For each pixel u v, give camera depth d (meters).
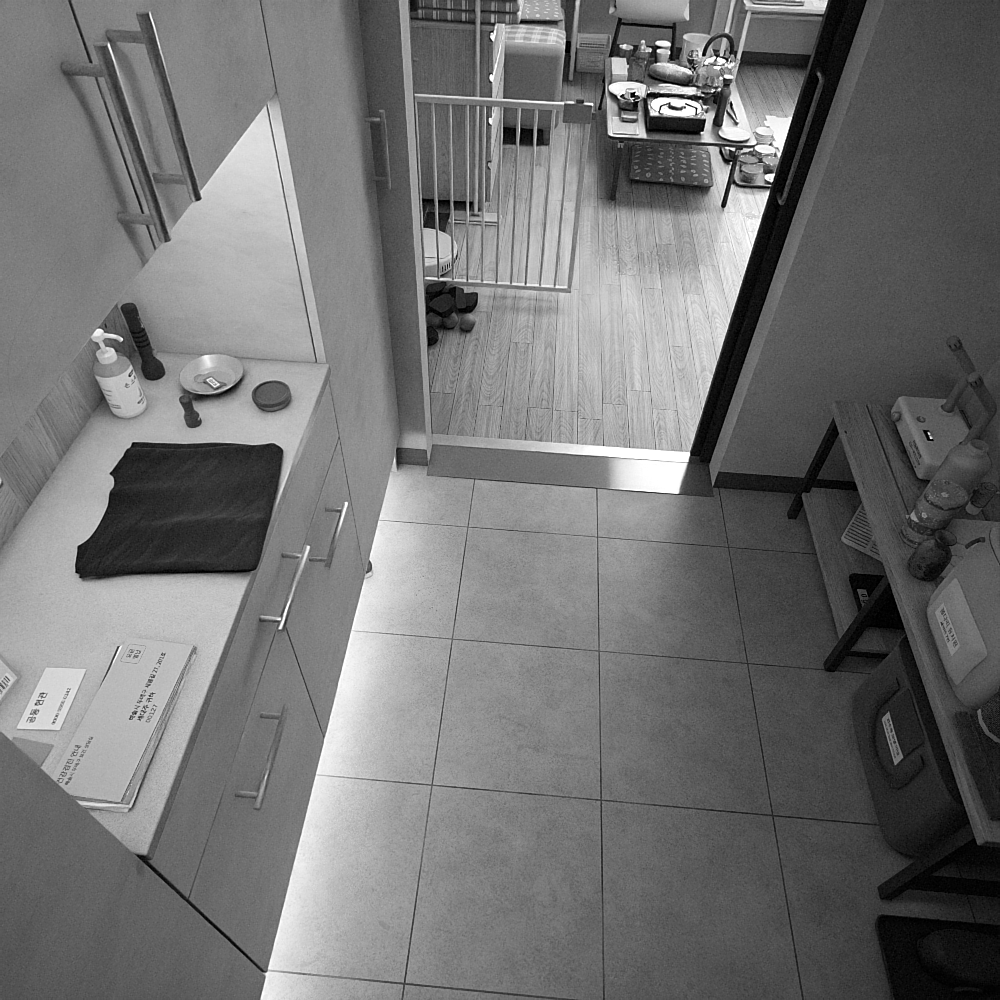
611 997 1.479
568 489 2.405
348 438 1.661
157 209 0.686
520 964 1.513
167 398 1.352
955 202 1.685
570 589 2.140
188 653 0.989
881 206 1.705
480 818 1.704
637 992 1.486
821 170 1.677
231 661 1.066
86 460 1.242
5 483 1.112
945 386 2.061
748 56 5.145
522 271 3.281
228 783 1.091
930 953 1.488
